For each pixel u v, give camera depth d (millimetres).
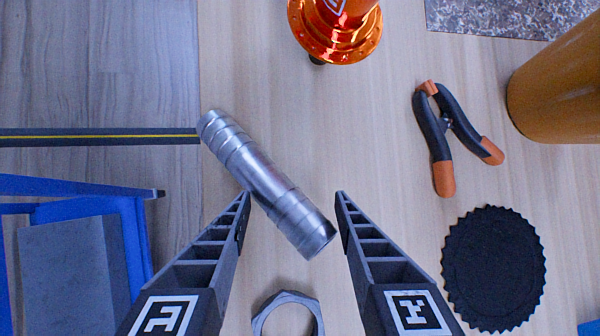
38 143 938
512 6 278
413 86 244
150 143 1017
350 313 212
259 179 155
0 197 903
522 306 245
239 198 149
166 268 97
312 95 222
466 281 236
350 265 122
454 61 257
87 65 998
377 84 237
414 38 249
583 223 273
